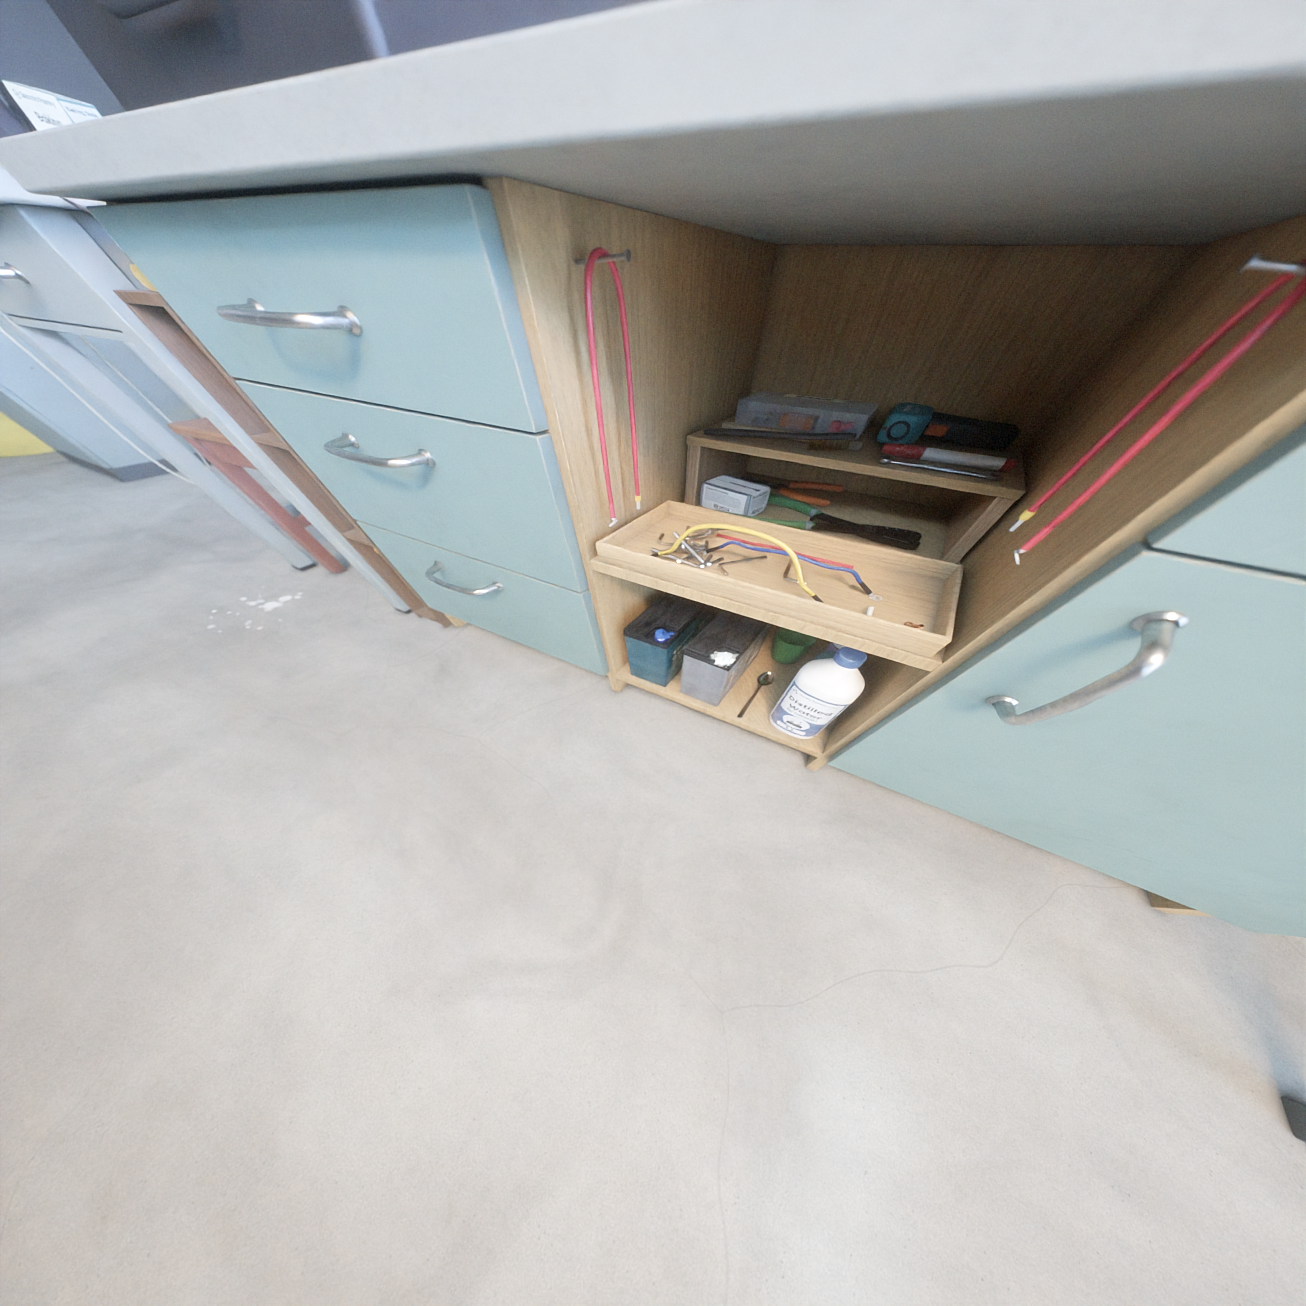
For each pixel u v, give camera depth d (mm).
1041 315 400
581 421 330
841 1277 318
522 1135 366
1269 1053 421
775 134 135
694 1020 427
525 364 274
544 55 137
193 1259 315
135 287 433
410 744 670
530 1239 327
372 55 223
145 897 496
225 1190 340
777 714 588
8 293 512
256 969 448
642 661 629
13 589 955
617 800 607
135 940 464
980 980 459
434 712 721
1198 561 192
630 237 281
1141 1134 378
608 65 132
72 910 484
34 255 415
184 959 452
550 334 267
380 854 541
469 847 551
